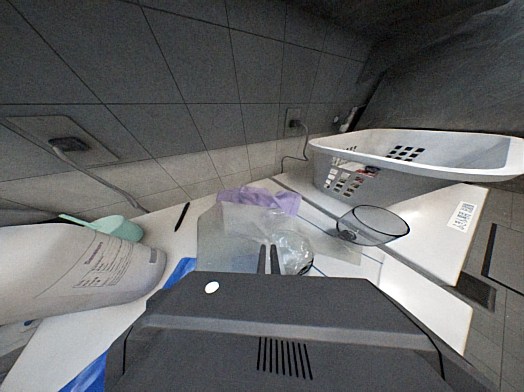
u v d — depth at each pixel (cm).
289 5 25.1
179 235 29.6
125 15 17.8
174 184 40.3
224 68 26.9
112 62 19.9
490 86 34.9
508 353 51.5
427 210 33.7
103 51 18.9
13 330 44.4
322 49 34.0
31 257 10.0
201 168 41.1
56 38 16.7
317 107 47.4
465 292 69.0
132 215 40.7
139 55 20.7
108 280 14.2
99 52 18.8
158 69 22.6
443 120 43.6
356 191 31.3
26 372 14.1
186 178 41.0
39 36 16.1
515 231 99.6
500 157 21.2
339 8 26.5
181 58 23.0
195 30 21.7
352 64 41.9
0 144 20.1
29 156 22.3
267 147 49.1
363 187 28.9
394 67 46.7
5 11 14.3
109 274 14.4
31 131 20.3
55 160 24.2
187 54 23.1
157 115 26.9
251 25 24.5
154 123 27.5
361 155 23.4
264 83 32.8
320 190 43.9
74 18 16.4
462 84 37.9
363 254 24.0
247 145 43.8
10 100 18.0
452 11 28.7
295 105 42.1
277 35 27.4
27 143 21.2
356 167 59.6
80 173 27.3
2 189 23.4
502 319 59.7
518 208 121.7
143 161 31.6
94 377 10.1
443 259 22.8
